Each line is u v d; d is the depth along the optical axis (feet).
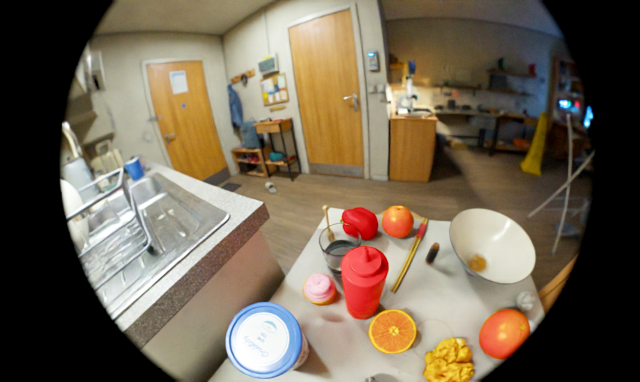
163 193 1.101
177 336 0.298
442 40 6.841
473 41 5.990
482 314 0.443
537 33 3.415
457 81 7.485
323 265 1.030
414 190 5.460
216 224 0.716
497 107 6.824
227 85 7.614
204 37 5.647
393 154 5.863
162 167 1.963
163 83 4.496
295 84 6.198
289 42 5.495
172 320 0.314
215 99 7.089
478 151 7.557
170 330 0.286
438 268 0.825
